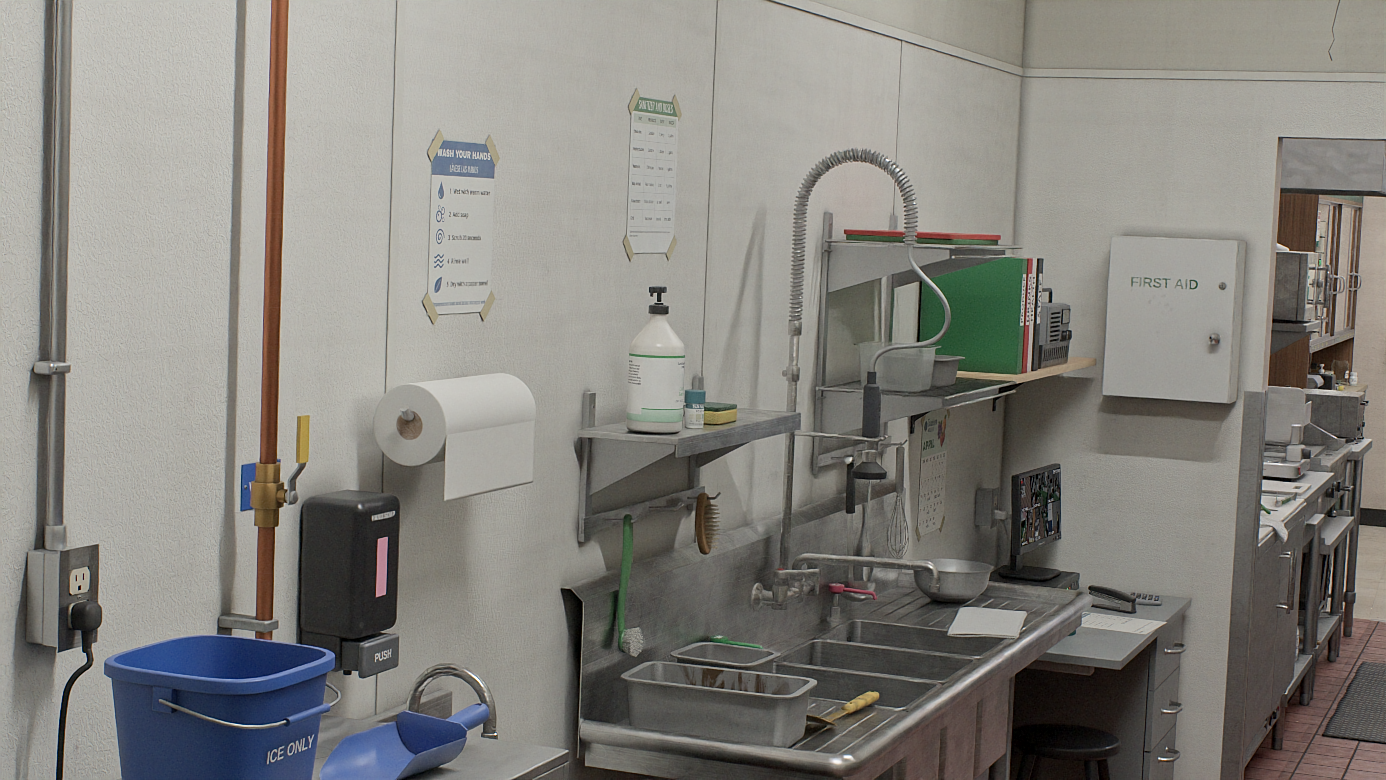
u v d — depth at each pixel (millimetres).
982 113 6092
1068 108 6433
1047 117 6458
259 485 2754
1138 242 6229
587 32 3693
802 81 4703
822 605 4926
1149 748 5998
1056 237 6469
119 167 2547
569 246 3685
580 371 3760
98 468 2550
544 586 3686
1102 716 6041
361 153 3044
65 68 2410
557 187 3627
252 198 2804
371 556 2950
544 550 3676
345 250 3023
